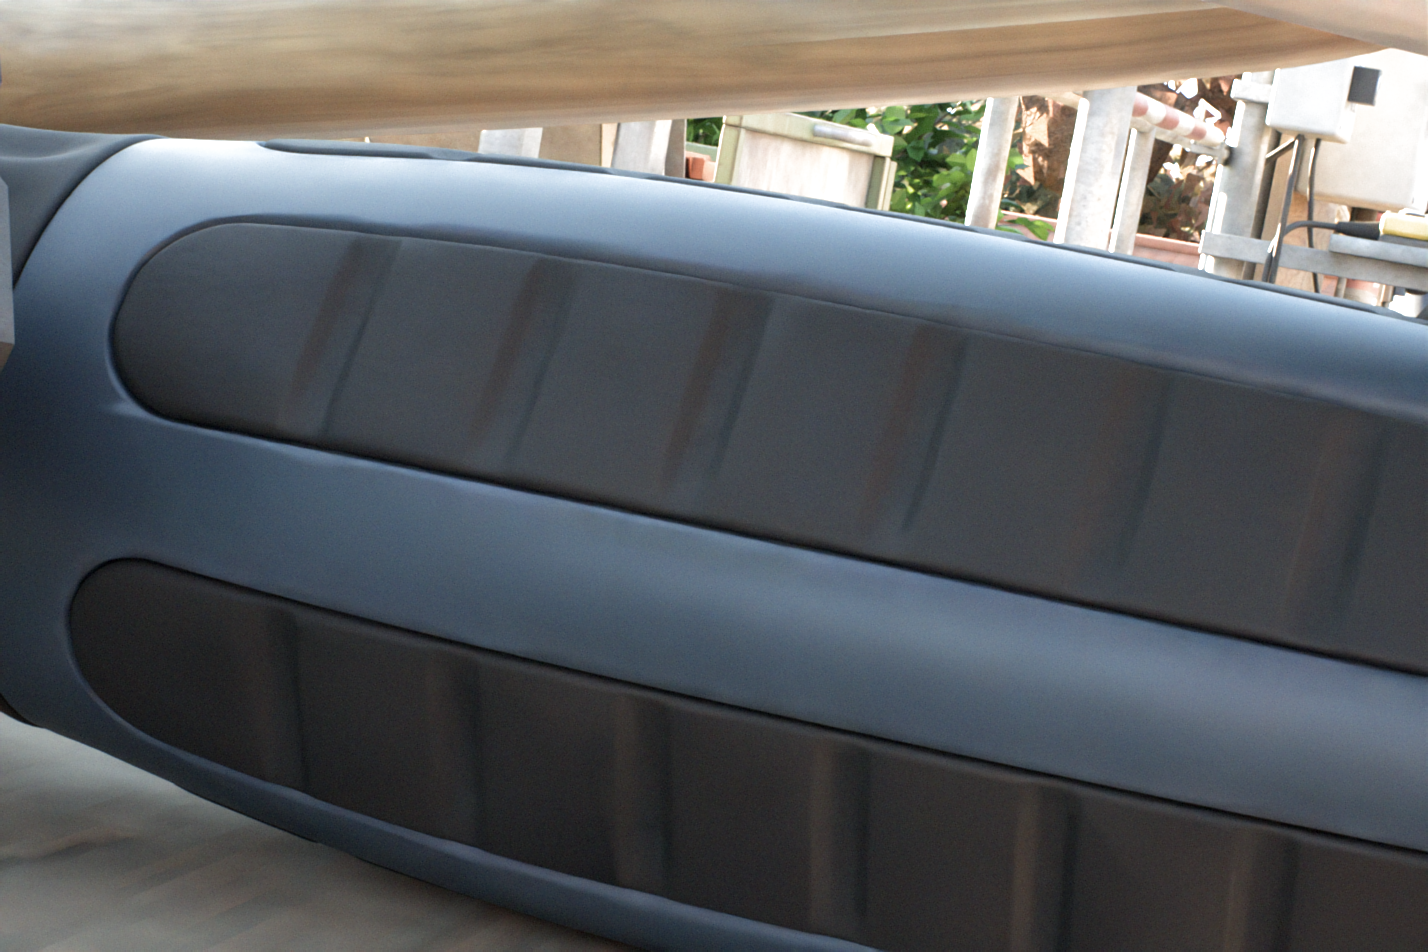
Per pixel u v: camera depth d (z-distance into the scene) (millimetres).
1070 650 106
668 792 113
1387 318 112
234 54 247
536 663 112
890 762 109
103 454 118
